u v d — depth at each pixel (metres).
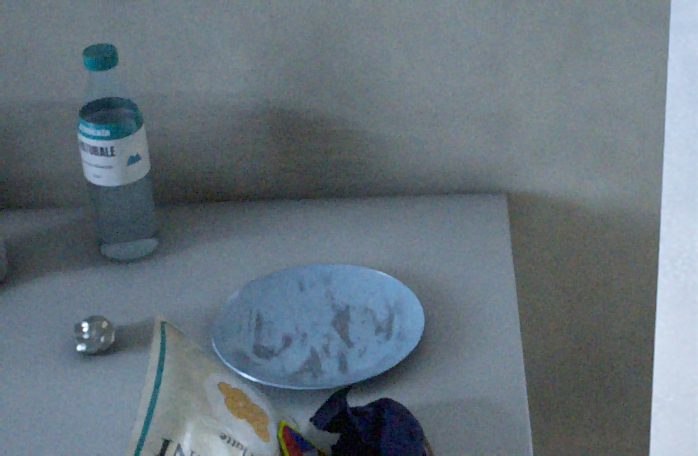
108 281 1.756
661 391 2.803
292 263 1.777
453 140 1.868
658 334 2.931
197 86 1.820
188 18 1.778
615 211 1.924
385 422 1.442
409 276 1.754
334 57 1.809
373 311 1.696
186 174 1.877
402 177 1.890
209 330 1.684
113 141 1.702
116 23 1.778
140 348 1.662
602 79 1.835
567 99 1.846
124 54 1.797
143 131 1.727
